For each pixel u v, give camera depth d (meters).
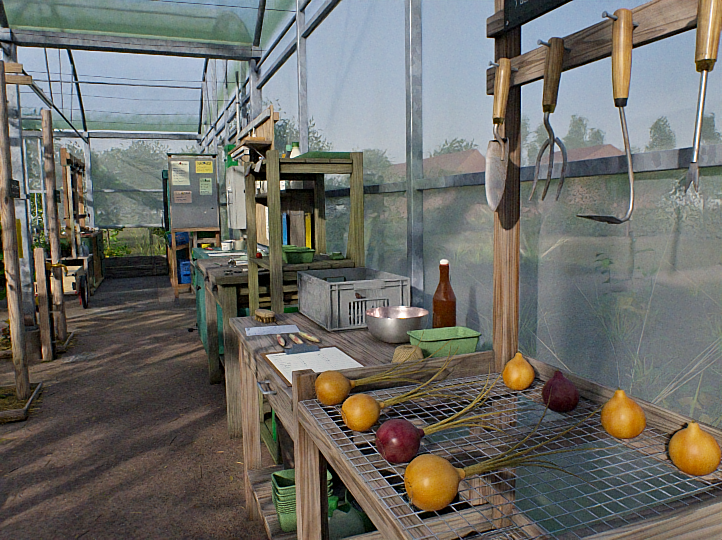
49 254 7.429
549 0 1.046
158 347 4.950
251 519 2.150
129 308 7.010
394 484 0.784
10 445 2.874
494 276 1.330
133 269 10.489
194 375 4.089
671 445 0.800
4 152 3.275
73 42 4.470
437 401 1.220
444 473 0.697
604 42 0.944
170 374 4.122
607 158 1.246
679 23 0.807
